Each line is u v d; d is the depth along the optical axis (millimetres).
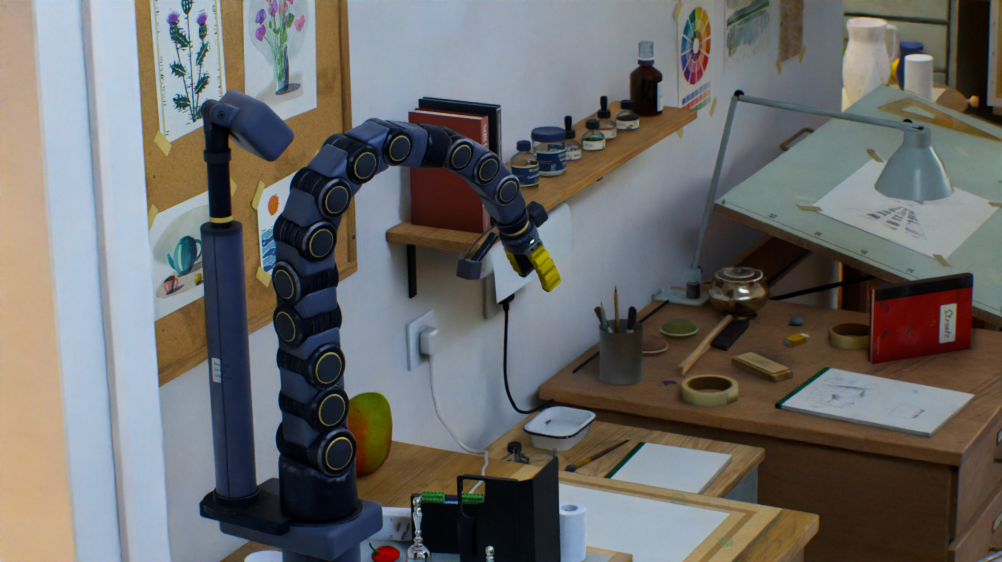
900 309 4756
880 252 5091
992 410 4538
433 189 4142
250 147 3132
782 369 4703
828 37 5977
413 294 4256
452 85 4298
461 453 4143
